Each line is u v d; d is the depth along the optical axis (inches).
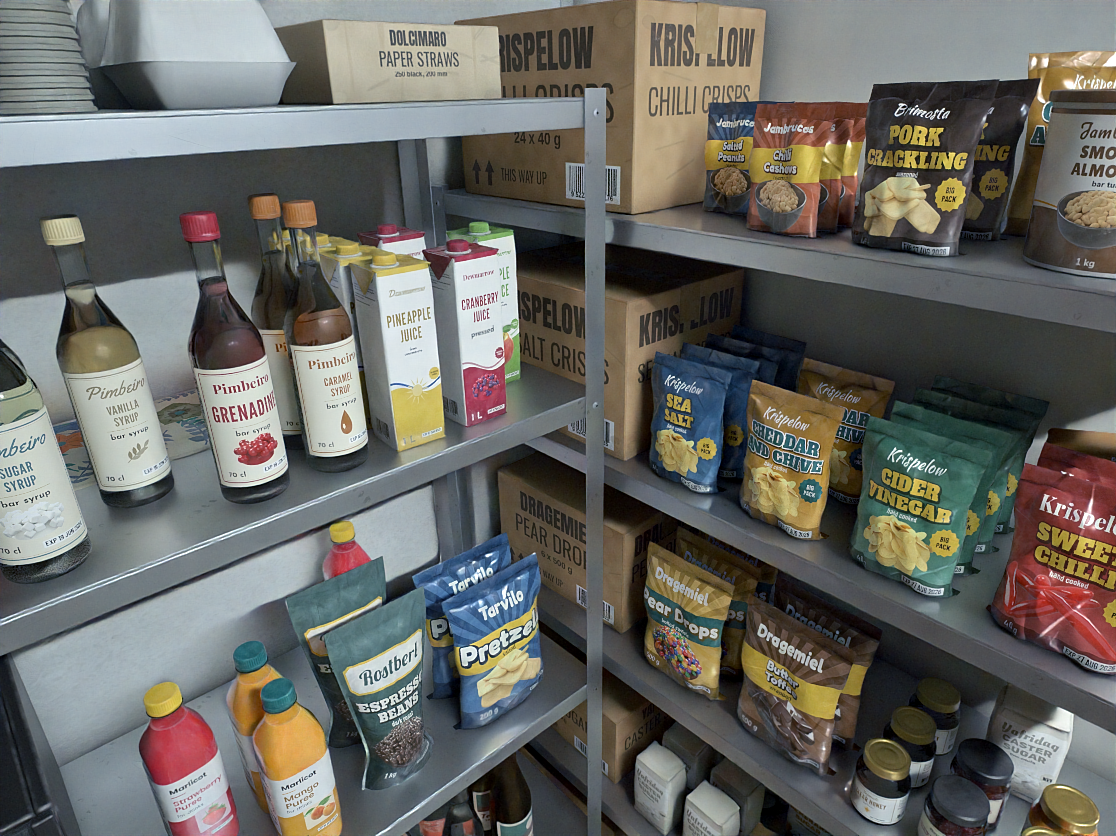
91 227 37.60
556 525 54.47
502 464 62.76
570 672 50.57
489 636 43.96
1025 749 38.71
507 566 48.53
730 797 50.90
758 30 41.90
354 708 39.87
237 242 42.68
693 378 40.34
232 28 25.49
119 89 27.12
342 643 38.06
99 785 43.01
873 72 39.73
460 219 52.61
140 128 22.85
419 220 50.00
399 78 29.73
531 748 68.15
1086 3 32.33
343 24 27.65
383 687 39.56
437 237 51.13
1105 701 27.28
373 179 47.23
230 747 45.33
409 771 42.71
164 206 39.58
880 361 44.23
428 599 45.05
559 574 56.13
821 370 40.10
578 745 61.14
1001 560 35.25
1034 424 34.88
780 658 41.03
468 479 60.14
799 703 40.40
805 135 31.10
